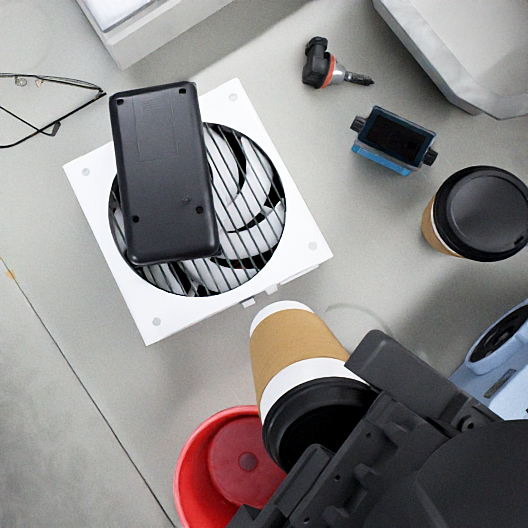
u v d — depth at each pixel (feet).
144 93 1.792
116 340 2.080
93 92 2.201
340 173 2.047
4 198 2.198
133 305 1.805
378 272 1.991
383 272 1.989
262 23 2.147
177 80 2.164
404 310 1.966
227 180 1.853
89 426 2.057
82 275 2.124
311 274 2.020
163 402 2.034
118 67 2.200
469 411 1.044
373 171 2.033
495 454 0.674
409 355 1.002
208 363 2.030
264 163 1.845
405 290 1.973
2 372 2.121
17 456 2.078
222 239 1.824
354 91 2.074
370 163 2.037
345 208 2.031
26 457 2.073
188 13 2.027
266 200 1.985
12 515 2.056
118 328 2.085
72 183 1.879
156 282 1.805
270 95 2.112
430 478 0.684
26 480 2.064
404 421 0.947
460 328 1.937
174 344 2.052
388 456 0.937
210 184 1.753
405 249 1.989
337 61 2.020
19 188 2.195
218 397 2.012
